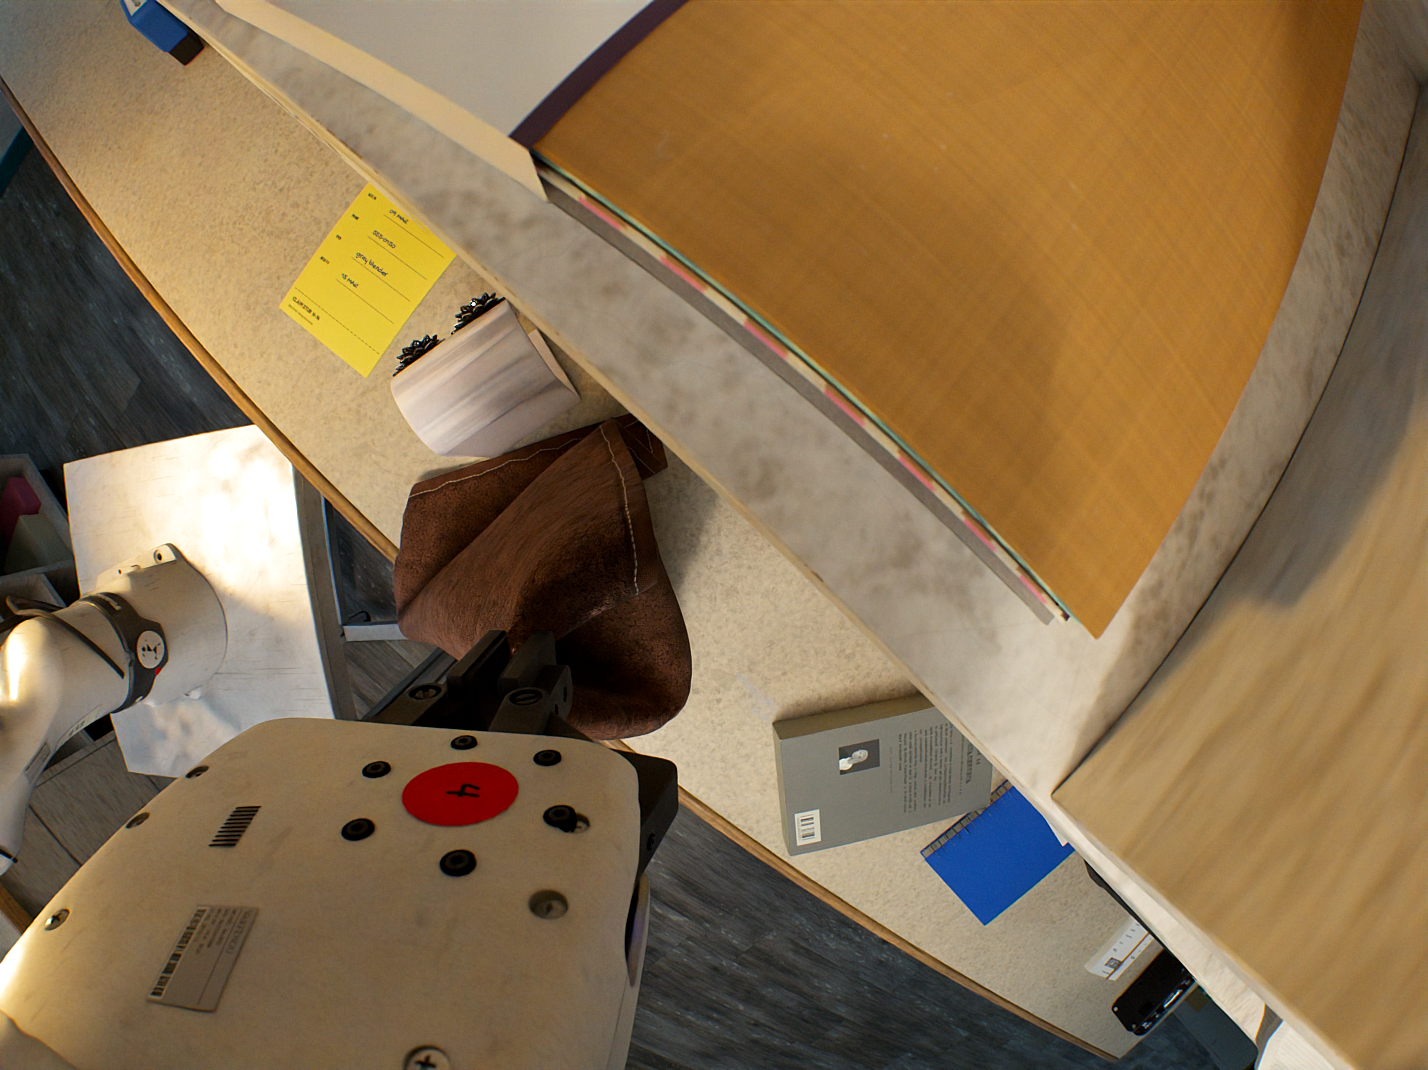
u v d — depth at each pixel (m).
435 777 0.093
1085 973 0.535
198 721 0.534
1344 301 0.075
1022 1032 1.801
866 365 0.056
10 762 0.236
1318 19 0.051
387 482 0.373
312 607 0.530
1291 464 0.077
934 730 0.410
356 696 1.310
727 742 0.428
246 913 0.055
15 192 0.906
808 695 0.427
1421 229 0.061
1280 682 0.059
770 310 0.054
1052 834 0.466
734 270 0.053
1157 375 0.059
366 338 0.354
